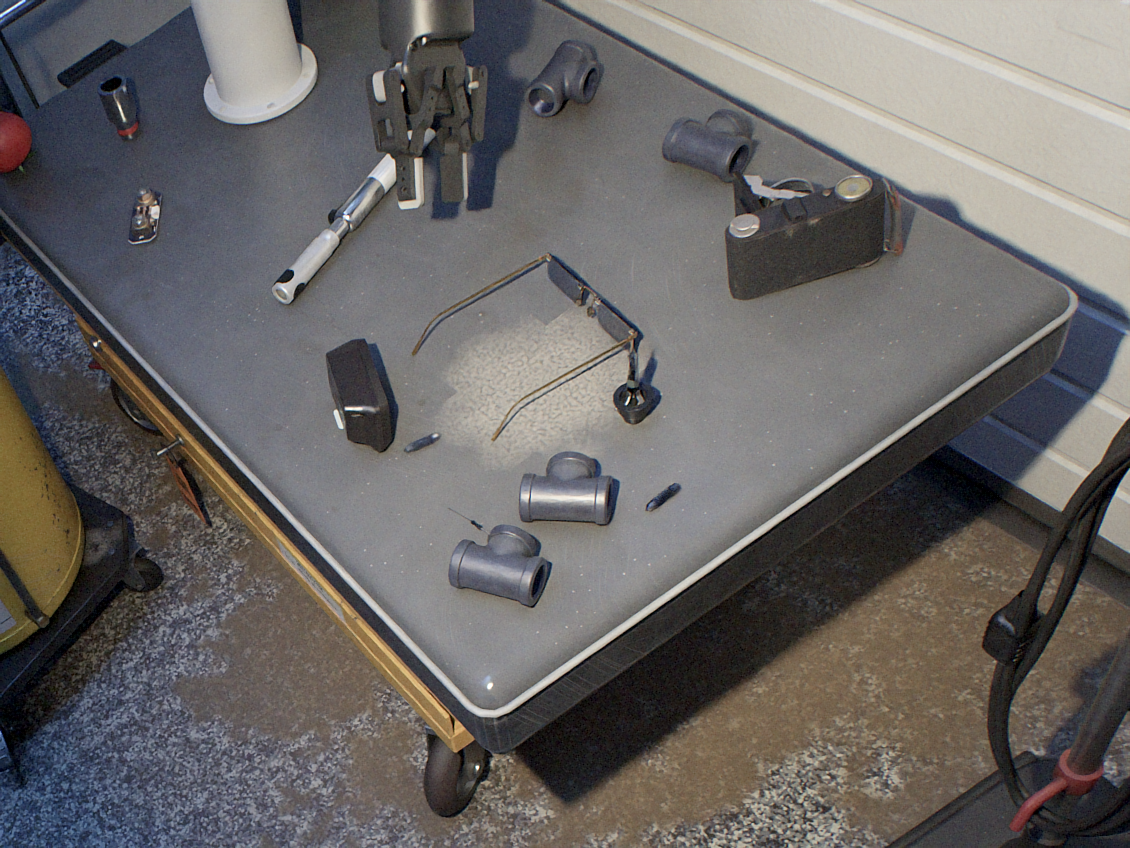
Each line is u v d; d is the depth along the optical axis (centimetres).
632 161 129.4
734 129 123.3
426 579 112.5
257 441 125.7
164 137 152.9
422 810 160.2
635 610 107.0
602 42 139.4
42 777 178.5
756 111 151.5
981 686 148.0
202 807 169.1
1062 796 118.3
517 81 139.9
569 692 109.8
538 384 119.1
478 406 119.8
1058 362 138.5
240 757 171.1
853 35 134.2
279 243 138.2
